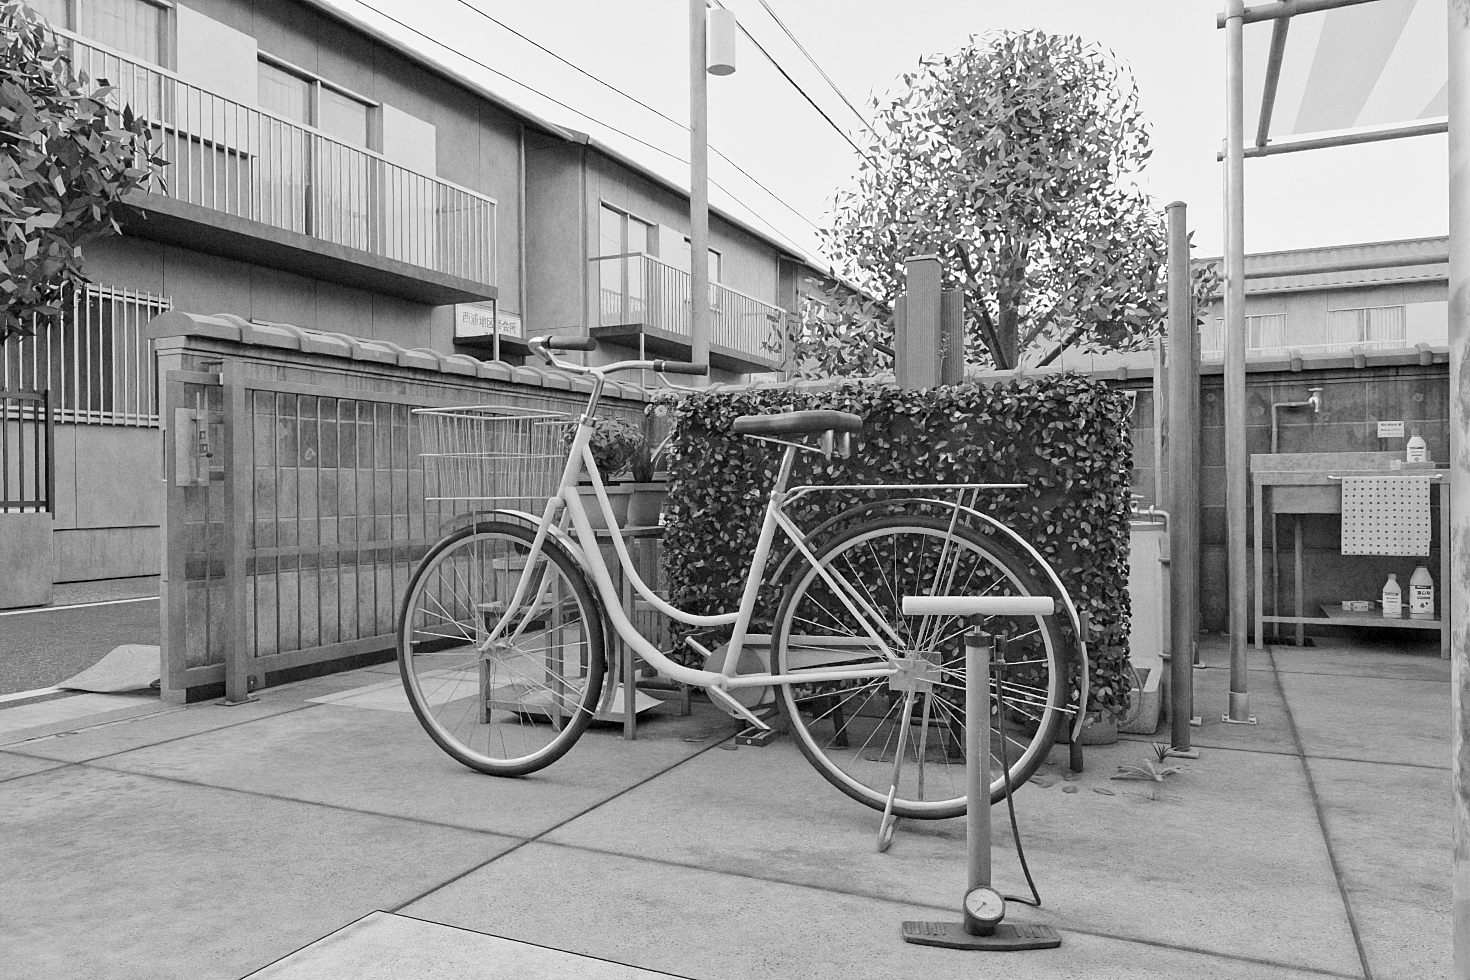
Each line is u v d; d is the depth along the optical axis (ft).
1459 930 1.230
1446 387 15.740
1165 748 9.348
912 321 10.603
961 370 10.687
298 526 13.080
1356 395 16.245
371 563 14.557
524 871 6.552
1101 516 8.369
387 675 13.614
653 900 6.073
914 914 5.844
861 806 7.839
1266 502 15.319
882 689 9.112
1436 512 15.804
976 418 8.747
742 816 7.621
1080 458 8.391
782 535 9.511
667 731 10.327
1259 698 11.703
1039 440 8.500
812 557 7.435
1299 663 13.983
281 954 5.400
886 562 9.090
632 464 10.287
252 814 7.760
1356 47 12.312
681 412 9.729
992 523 6.911
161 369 12.042
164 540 12.036
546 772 8.856
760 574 7.704
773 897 6.103
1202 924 5.680
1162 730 10.205
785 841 7.073
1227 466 16.659
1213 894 6.096
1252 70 13.278
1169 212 9.277
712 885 6.296
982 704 5.477
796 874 6.465
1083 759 9.141
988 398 8.619
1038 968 5.176
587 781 8.572
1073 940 5.493
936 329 10.559
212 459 12.258
